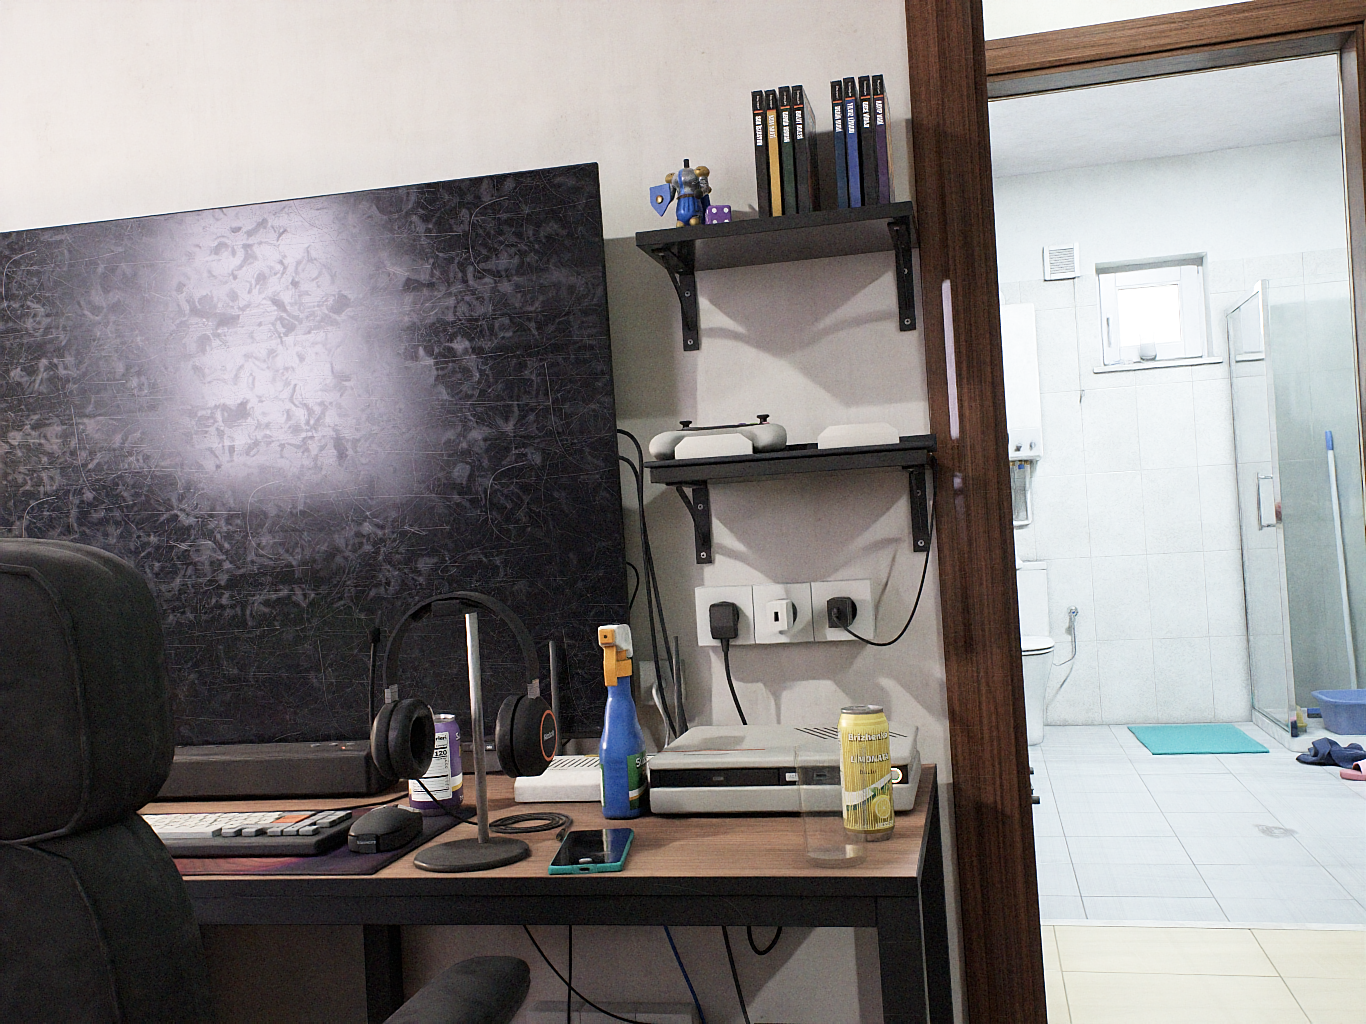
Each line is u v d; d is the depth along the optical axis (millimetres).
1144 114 5520
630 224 1866
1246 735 5742
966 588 1752
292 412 1875
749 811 1486
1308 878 3601
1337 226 6058
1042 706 5881
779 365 1819
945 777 1771
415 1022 1016
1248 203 6139
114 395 1935
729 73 1834
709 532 1837
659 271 1857
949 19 1755
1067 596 6316
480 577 1823
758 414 1826
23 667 769
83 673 774
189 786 1804
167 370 1915
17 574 774
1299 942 3094
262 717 1903
